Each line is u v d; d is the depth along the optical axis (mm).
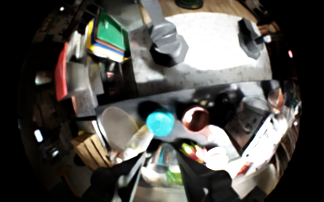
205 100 267
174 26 185
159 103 316
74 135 1064
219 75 321
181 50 334
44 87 1202
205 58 320
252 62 228
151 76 415
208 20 244
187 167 60
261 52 171
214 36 269
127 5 859
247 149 106
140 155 80
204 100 268
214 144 295
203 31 278
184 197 329
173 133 333
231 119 217
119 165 53
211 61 315
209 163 256
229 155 284
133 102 347
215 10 554
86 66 404
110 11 964
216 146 294
